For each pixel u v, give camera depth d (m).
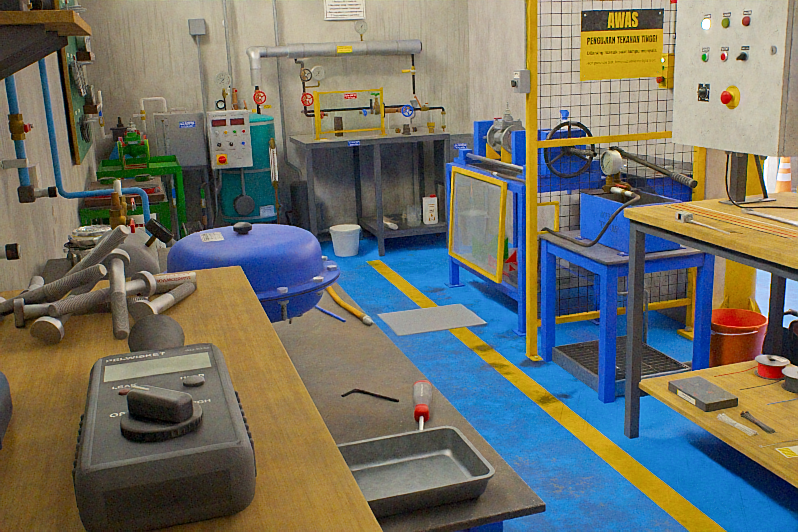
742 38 2.424
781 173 7.355
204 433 0.343
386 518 1.015
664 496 2.637
